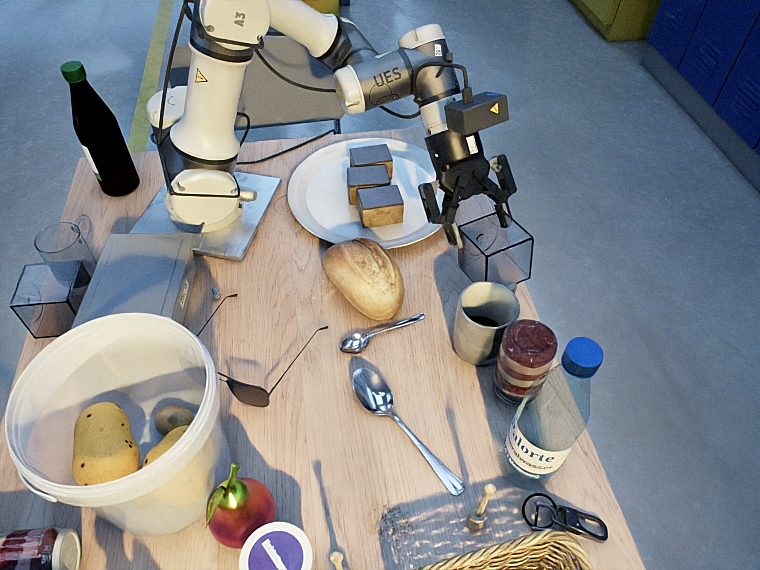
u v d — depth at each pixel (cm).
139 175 104.0
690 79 244.5
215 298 84.2
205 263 89.8
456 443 70.5
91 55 281.5
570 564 57.1
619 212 208.4
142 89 260.5
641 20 289.6
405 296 85.8
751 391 159.6
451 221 79.7
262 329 81.5
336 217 96.3
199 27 60.9
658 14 260.2
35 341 79.7
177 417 66.7
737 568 128.8
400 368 77.5
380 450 69.8
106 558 61.2
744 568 128.8
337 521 64.2
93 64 275.6
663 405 156.6
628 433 151.0
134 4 320.4
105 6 318.8
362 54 75.2
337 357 78.6
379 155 100.3
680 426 152.4
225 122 70.2
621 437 150.3
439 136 76.5
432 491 66.5
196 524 63.7
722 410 155.6
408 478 67.5
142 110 249.1
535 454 59.1
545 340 66.7
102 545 62.0
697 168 226.3
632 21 289.3
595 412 155.1
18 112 248.1
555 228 202.5
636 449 148.1
